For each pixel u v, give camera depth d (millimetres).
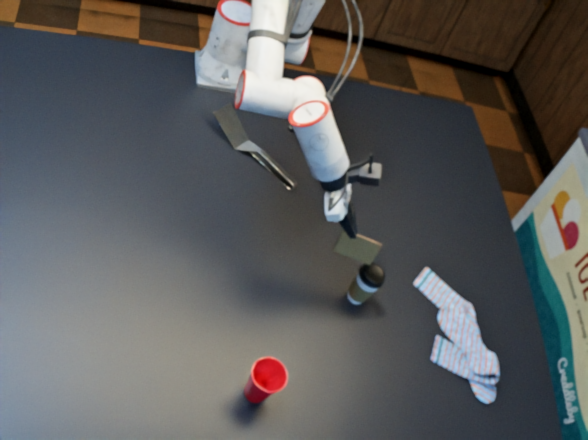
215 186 1692
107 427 1309
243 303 1492
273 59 1322
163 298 1493
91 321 1452
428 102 1948
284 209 1659
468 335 1425
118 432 1304
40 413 1322
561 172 2079
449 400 1347
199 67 1902
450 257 1590
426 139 1846
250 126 1826
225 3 1783
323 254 1581
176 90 1894
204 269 1543
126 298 1490
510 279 1553
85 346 1416
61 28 3387
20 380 1363
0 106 1820
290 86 1311
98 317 1459
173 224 1616
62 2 3520
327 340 1440
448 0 3082
